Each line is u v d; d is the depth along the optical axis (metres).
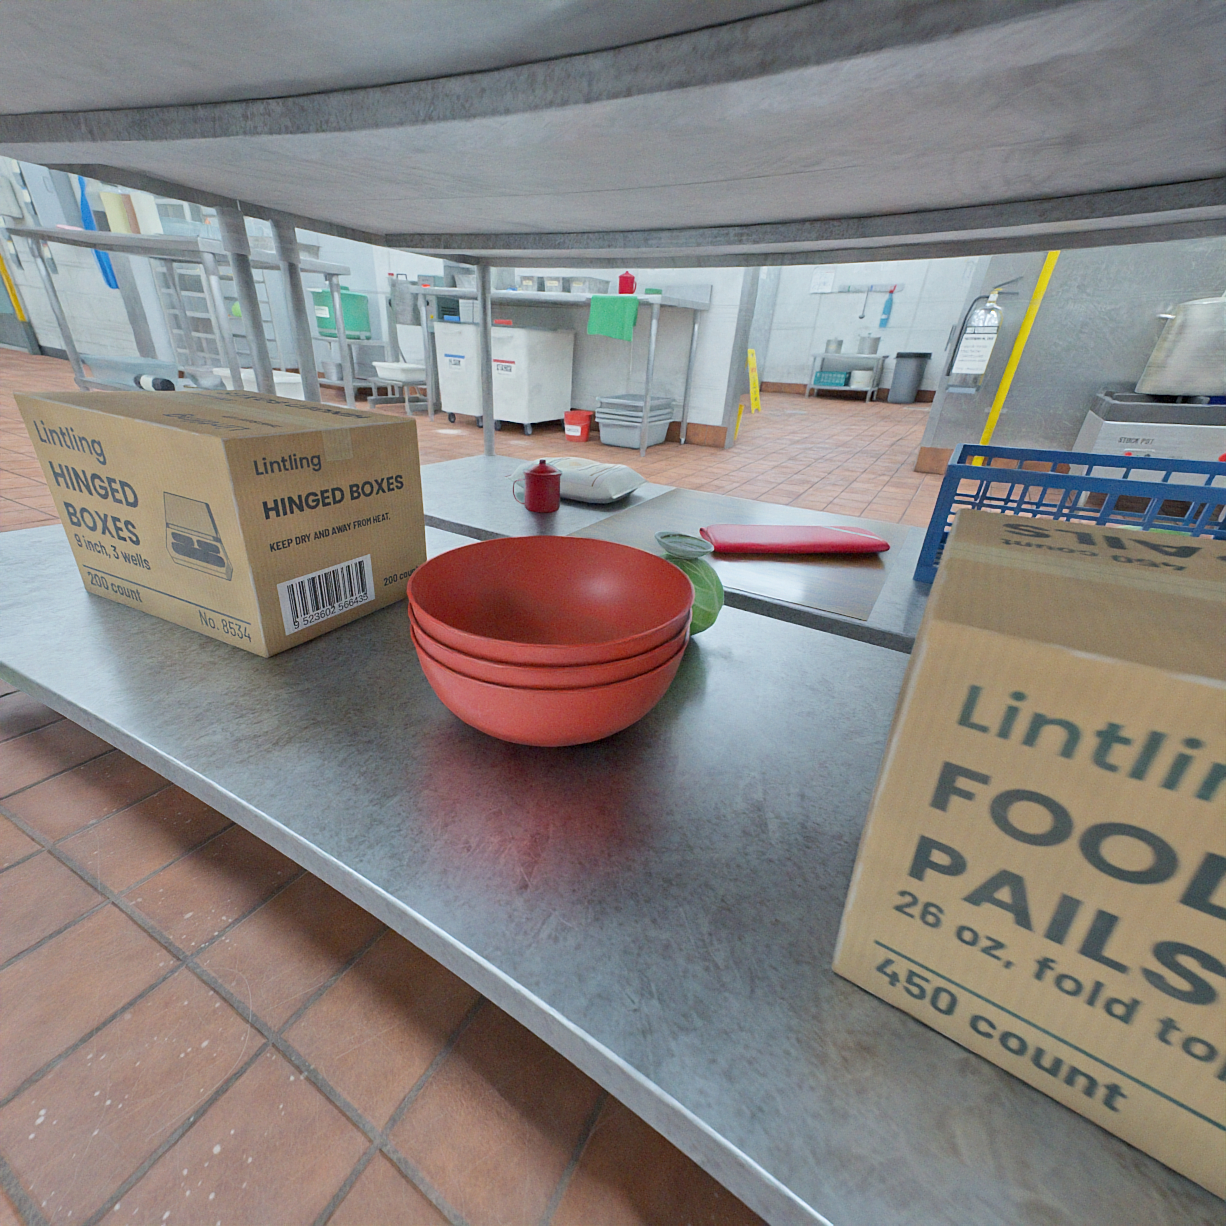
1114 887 0.358
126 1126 0.600
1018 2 0.413
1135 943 0.363
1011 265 3.275
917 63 0.466
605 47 0.536
